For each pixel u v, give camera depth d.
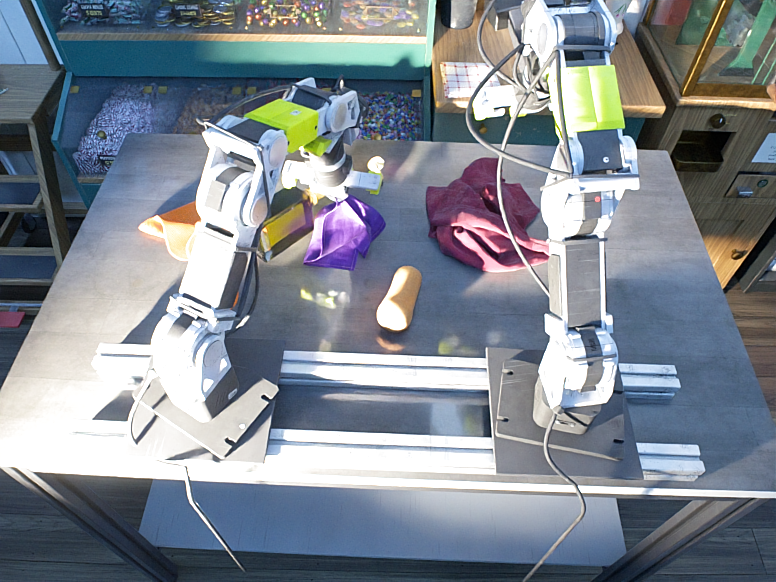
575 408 0.795
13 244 2.345
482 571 1.614
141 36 1.578
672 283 1.077
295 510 1.481
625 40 1.633
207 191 0.717
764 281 2.184
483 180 1.205
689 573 1.612
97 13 1.530
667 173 1.266
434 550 1.425
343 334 1.000
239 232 0.738
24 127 2.109
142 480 1.761
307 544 1.431
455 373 0.909
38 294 2.190
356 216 1.107
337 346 0.985
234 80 1.936
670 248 1.130
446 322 1.018
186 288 0.764
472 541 1.439
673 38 1.680
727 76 1.561
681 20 1.716
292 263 1.097
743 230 1.874
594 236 0.751
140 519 1.690
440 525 1.462
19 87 1.773
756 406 0.923
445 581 1.598
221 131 0.709
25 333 2.082
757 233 1.885
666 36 1.686
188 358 0.741
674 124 1.563
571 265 0.738
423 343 0.991
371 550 1.424
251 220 0.732
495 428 0.847
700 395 0.934
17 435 0.880
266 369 0.903
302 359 0.923
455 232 1.105
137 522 1.684
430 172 1.258
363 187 0.980
